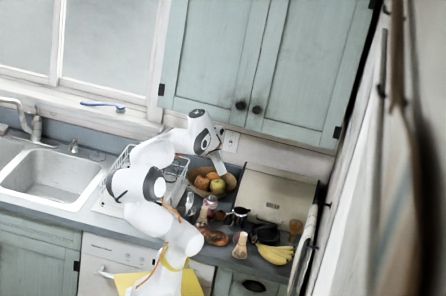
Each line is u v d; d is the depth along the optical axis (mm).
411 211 723
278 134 3080
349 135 2753
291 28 2869
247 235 3040
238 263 3043
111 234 3111
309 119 3027
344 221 2355
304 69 2934
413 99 1170
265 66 2956
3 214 3246
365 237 1189
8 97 3653
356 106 2804
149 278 2829
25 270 3368
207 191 3331
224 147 3526
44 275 3356
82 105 3567
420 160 946
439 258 688
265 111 3049
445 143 803
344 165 2285
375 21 2986
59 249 3257
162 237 2714
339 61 2888
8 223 3263
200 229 3048
